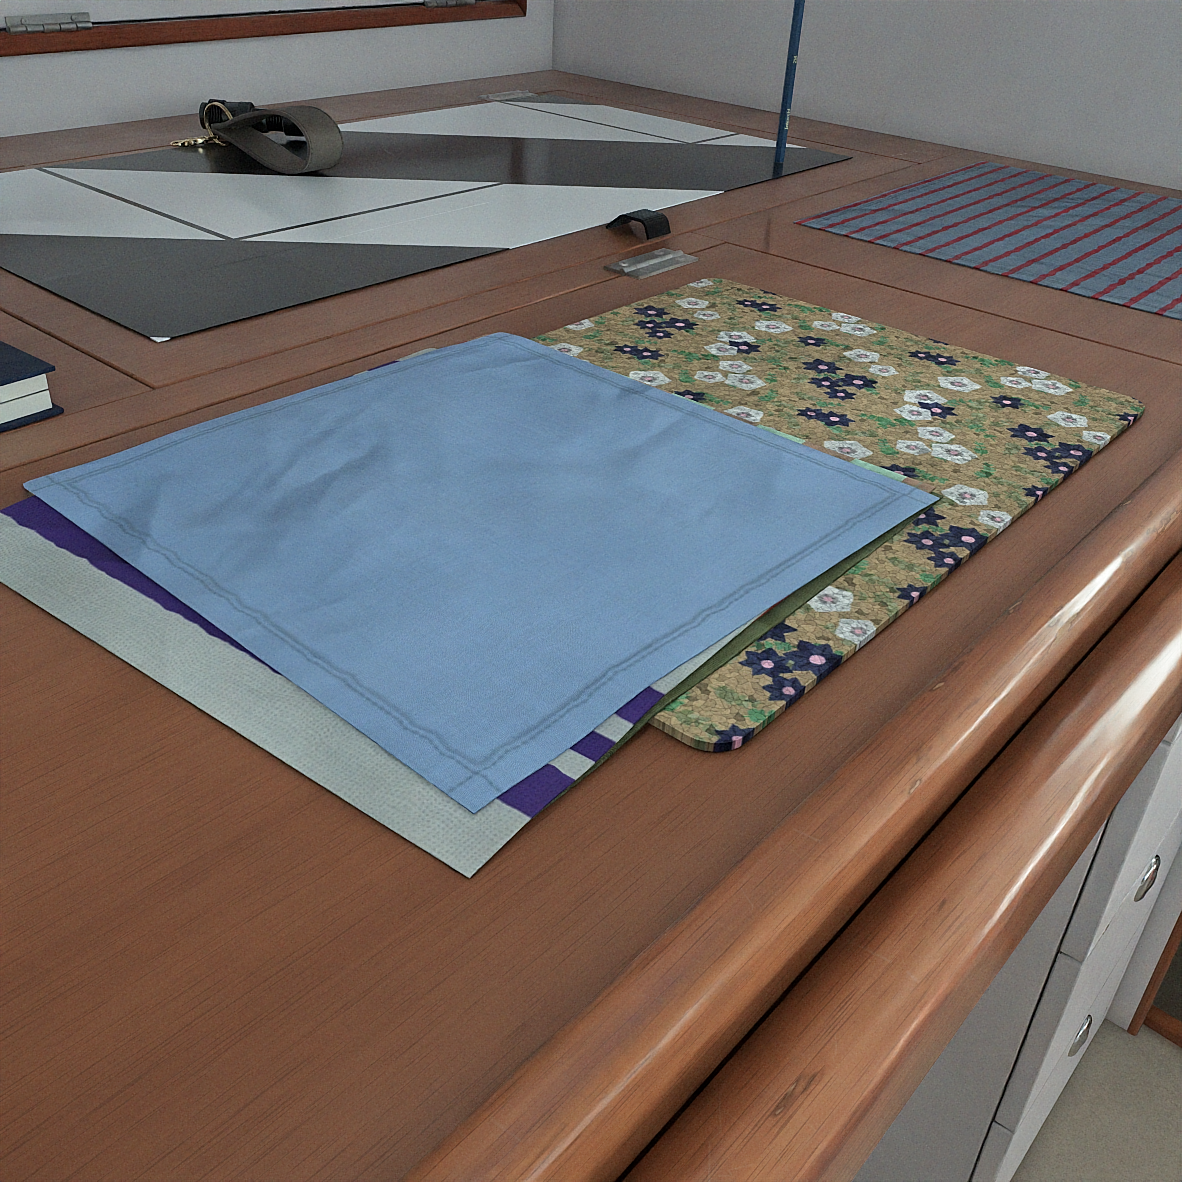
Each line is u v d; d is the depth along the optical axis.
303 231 0.696
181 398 0.485
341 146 0.797
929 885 0.274
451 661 0.330
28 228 0.673
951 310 0.635
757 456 0.447
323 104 1.039
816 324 0.594
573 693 0.318
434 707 0.313
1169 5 0.877
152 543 0.377
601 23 1.211
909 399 0.515
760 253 0.709
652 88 1.200
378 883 0.265
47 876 0.261
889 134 1.053
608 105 1.105
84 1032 0.228
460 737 0.303
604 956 0.250
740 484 0.426
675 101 1.141
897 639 0.359
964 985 0.268
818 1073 0.230
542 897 0.263
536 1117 0.193
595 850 0.277
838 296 0.645
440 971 0.245
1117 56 0.913
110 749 0.298
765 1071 0.229
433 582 0.360
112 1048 0.225
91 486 0.407
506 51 1.214
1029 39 0.949
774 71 1.105
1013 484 0.448
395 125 0.971
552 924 0.257
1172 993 1.804
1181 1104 1.186
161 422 0.465
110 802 0.282
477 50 1.184
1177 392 0.548
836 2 1.041
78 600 0.352
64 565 0.367
